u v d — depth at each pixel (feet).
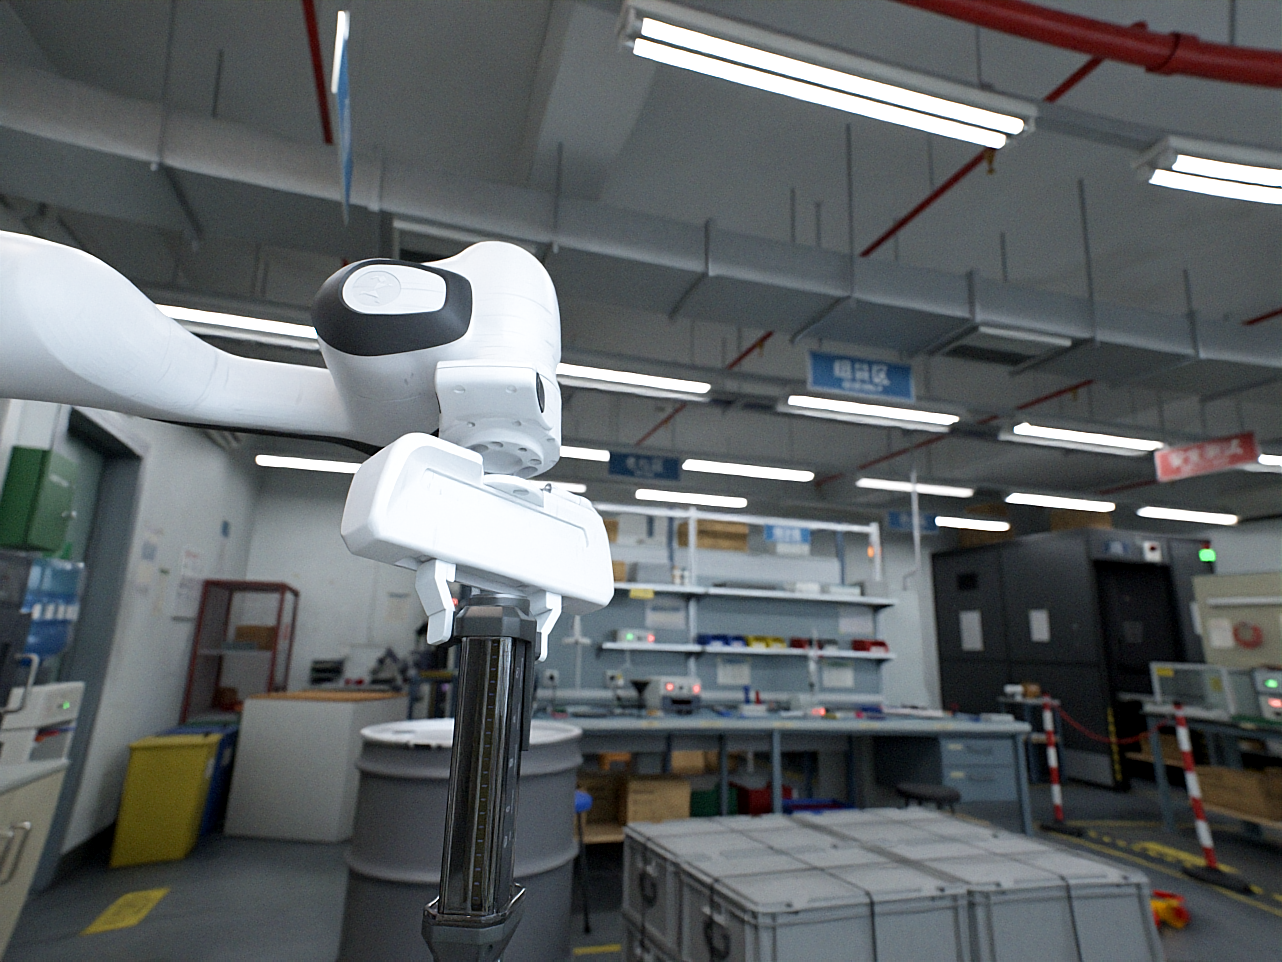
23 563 6.193
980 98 7.000
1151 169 7.939
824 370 11.572
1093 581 24.658
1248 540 25.504
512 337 1.799
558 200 8.783
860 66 6.641
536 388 1.596
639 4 6.062
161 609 15.778
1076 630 25.029
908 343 11.331
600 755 21.746
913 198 11.979
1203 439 17.569
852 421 17.669
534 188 9.829
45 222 9.752
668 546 15.523
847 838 7.507
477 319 1.806
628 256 9.046
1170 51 7.364
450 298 1.767
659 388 14.175
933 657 31.053
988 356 11.763
